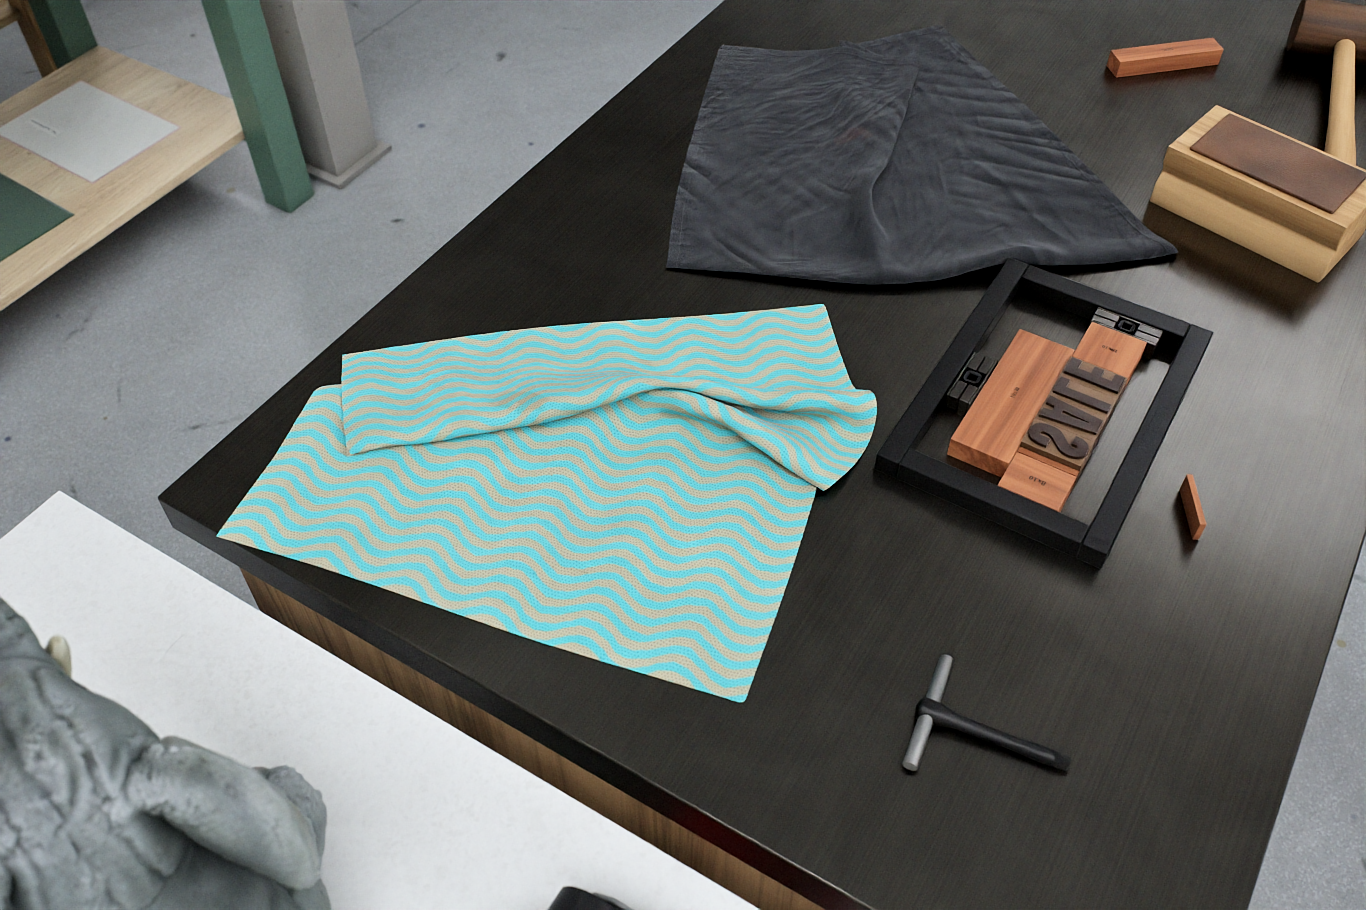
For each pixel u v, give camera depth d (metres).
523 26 2.904
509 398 0.853
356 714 0.720
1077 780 0.692
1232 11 1.230
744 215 1.016
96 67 2.488
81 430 2.073
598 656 0.744
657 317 0.940
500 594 0.773
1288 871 1.575
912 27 1.210
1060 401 0.850
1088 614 0.764
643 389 0.832
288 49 2.315
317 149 2.482
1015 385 0.870
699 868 0.787
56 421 2.086
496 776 0.694
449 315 0.941
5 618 0.519
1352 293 0.957
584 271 0.974
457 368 0.895
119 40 2.870
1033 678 0.735
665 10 2.950
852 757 0.702
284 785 0.628
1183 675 0.736
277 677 0.736
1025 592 0.775
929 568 0.787
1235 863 0.660
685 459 0.845
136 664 0.742
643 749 0.705
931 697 0.714
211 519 0.814
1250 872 0.657
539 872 0.658
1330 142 1.050
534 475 0.833
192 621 0.762
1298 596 0.772
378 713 0.720
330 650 0.896
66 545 0.800
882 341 0.922
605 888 0.652
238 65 2.206
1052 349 0.893
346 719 0.718
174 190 2.499
